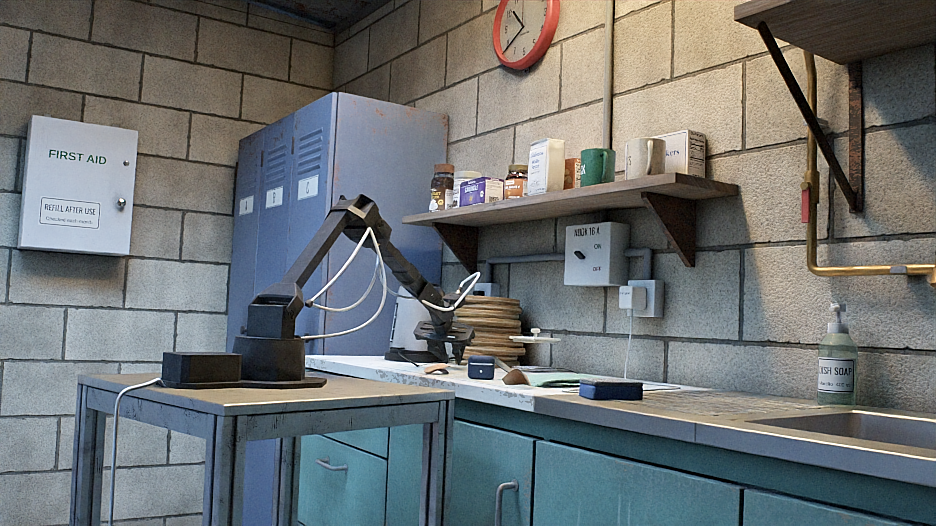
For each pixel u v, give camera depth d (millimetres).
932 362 1278
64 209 2683
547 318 2114
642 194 1640
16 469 2698
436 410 1385
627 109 1922
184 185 3071
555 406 1302
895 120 1361
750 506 984
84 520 1335
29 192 2623
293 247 2535
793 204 1521
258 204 2853
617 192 1661
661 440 1141
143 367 2959
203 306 3098
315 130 2455
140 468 2938
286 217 2607
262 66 3269
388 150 2470
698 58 1746
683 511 1072
